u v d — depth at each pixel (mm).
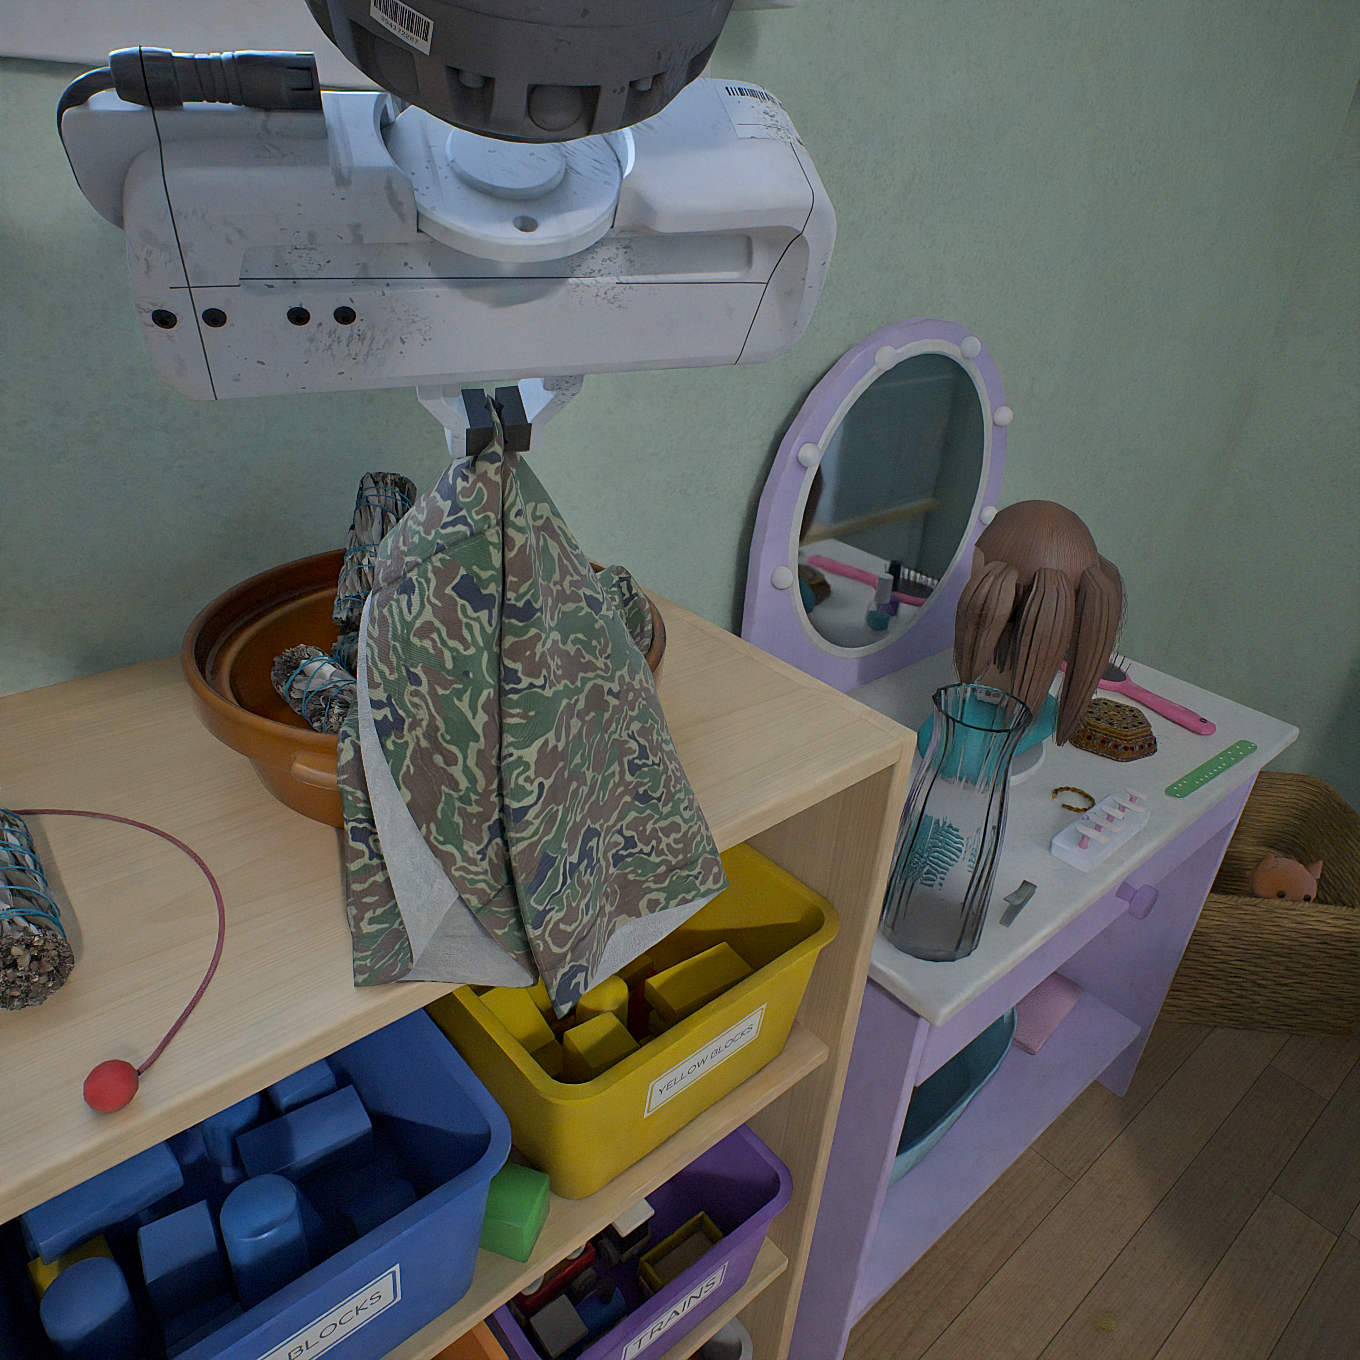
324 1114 600
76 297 528
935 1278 1158
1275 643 1743
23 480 545
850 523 986
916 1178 1120
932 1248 1190
